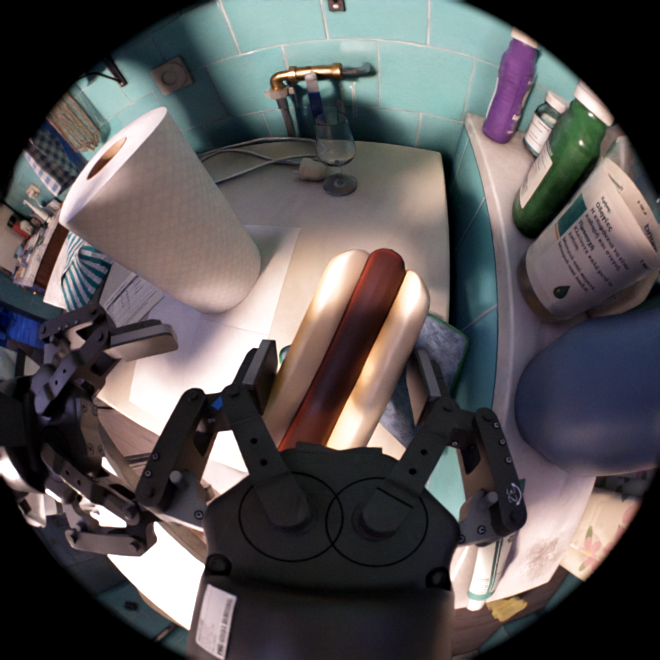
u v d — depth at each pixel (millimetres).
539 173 148
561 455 102
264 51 222
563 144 98
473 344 289
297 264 320
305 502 61
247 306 314
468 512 66
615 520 70
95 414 97
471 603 112
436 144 385
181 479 68
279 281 317
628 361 60
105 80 159
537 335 193
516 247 215
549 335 190
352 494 71
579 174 104
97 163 115
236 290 292
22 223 529
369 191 336
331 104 344
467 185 333
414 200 325
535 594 551
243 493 69
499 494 64
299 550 54
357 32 178
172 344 126
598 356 85
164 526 279
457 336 275
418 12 111
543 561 122
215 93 308
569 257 122
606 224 75
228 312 315
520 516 53
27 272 532
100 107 232
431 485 315
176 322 323
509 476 69
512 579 126
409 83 265
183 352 311
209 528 56
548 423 116
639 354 52
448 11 89
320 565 50
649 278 83
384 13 130
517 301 203
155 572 243
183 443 80
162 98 287
